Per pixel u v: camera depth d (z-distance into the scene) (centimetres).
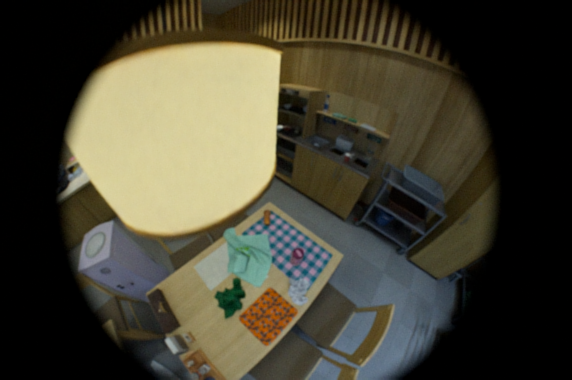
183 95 7.8
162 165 9.8
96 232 69.6
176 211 13.1
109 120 6.1
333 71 159.9
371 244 183.9
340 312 93.7
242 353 56.0
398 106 132.1
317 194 218.7
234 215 17.8
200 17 126.2
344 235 194.4
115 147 7.3
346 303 98.5
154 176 10.0
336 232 197.7
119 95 5.6
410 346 87.4
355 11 94.2
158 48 5.0
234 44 7.6
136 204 11.2
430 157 131.0
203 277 84.8
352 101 165.1
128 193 10.2
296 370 64.5
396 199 175.3
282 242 107.7
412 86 110.1
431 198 118.1
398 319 111.8
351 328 112.8
